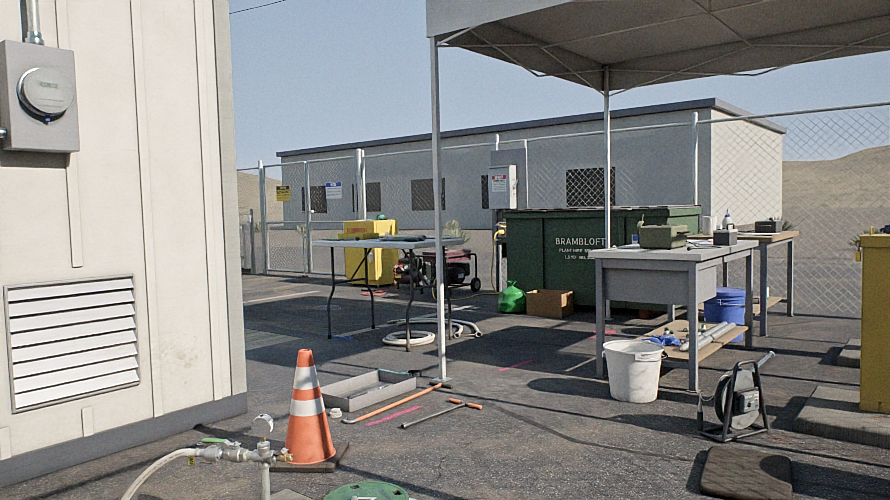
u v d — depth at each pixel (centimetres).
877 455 251.8
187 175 299.8
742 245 400.7
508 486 232.3
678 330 425.3
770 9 429.2
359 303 703.3
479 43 407.8
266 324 585.0
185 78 298.0
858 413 281.2
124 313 276.7
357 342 494.3
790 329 501.9
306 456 253.1
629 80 542.7
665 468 244.6
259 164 1063.6
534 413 313.7
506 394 346.7
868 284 277.5
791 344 449.6
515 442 275.6
